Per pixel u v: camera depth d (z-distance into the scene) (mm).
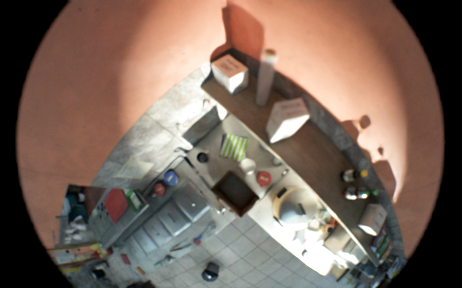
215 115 1114
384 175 319
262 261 1509
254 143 1174
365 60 191
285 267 1413
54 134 179
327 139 570
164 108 648
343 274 596
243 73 579
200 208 1053
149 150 779
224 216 1029
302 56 386
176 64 503
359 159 450
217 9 383
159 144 823
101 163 492
